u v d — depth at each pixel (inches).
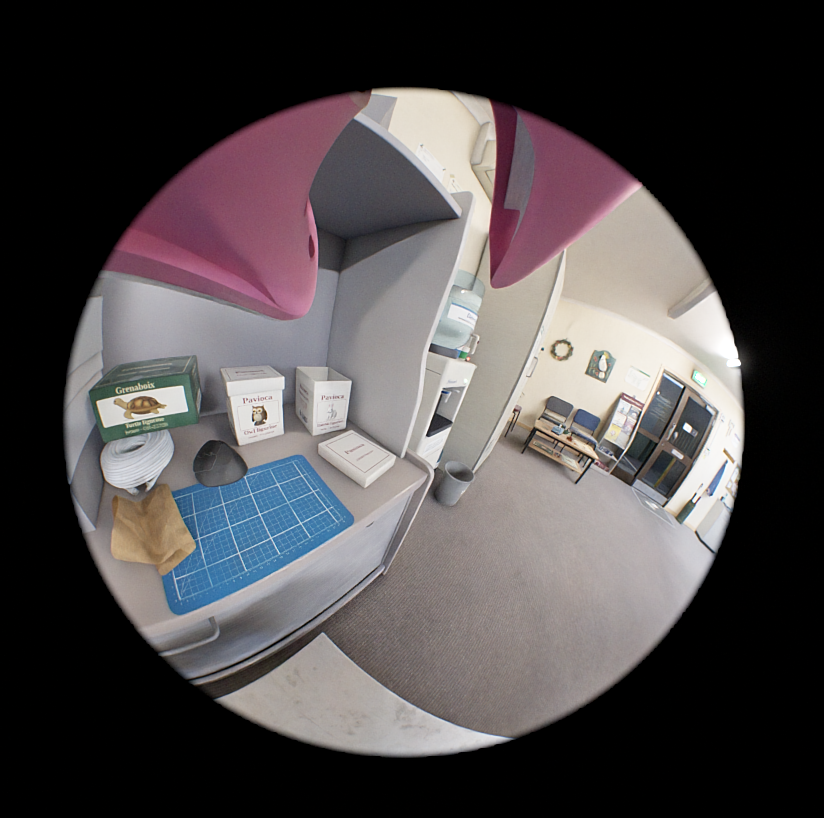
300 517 10.74
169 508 6.74
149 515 5.95
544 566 35.56
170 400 7.63
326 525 10.84
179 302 9.83
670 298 33.02
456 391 33.69
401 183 7.80
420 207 10.24
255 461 13.62
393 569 31.00
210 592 5.06
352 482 14.92
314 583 13.30
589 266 55.98
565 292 92.42
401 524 22.92
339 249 18.38
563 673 12.28
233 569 6.58
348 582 20.78
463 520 45.66
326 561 12.91
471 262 39.78
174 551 5.29
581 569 34.48
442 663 17.34
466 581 31.10
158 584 3.67
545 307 35.35
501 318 42.33
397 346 16.88
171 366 8.14
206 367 14.48
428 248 12.73
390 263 15.34
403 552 34.65
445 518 45.12
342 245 18.31
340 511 12.07
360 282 18.25
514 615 24.97
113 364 6.53
